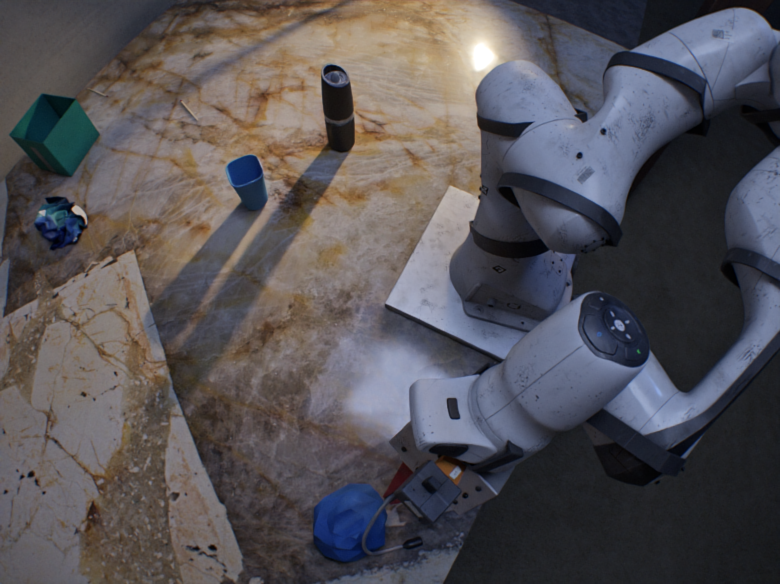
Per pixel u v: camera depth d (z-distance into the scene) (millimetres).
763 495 1351
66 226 827
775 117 387
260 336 786
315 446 720
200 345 777
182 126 965
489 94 513
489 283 720
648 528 1327
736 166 1937
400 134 960
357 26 1103
